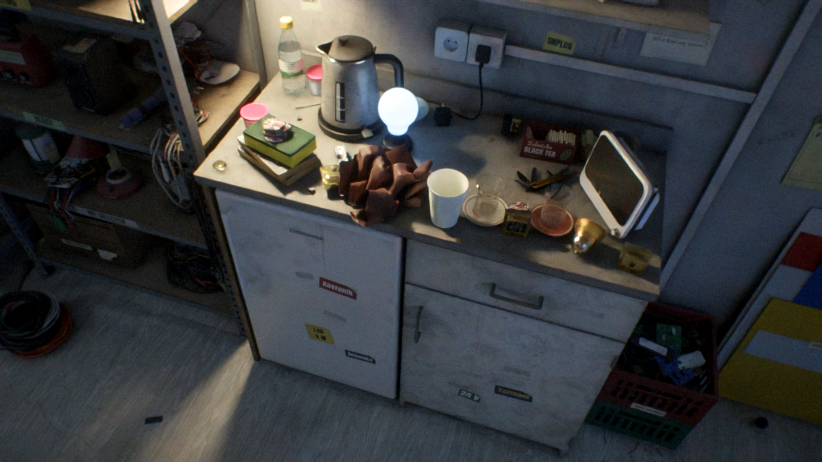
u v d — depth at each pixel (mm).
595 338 1457
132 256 2226
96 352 2162
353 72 1463
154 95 1684
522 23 1487
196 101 1741
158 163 2092
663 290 1979
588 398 1648
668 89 1492
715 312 1977
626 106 1559
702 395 1753
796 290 1763
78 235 2180
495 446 1983
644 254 1287
